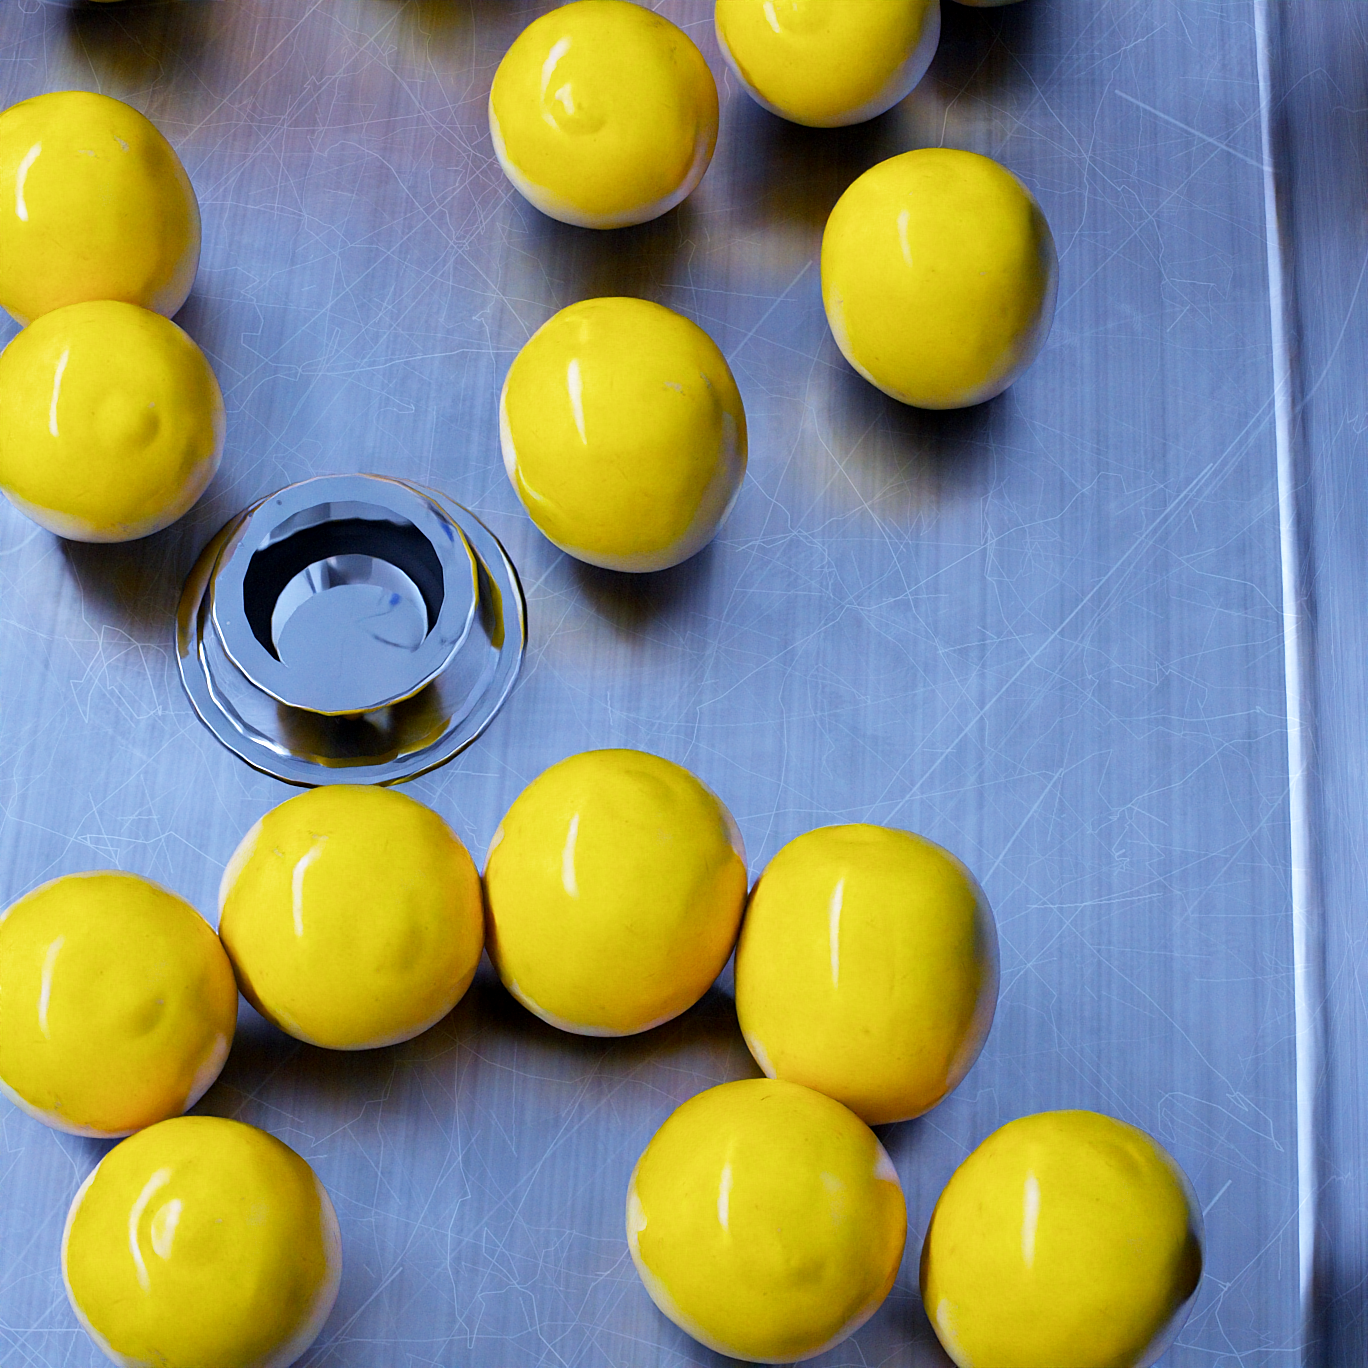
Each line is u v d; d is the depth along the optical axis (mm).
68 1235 599
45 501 689
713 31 812
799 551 739
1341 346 719
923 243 700
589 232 781
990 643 728
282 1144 616
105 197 709
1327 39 755
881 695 721
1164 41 815
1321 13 763
